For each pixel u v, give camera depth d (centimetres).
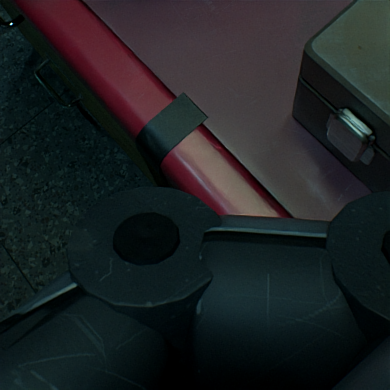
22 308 5.5
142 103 31.1
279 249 5.6
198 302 5.4
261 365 5.2
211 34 32.4
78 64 33.0
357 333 5.1
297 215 27.7
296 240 5.7
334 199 27.8
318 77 23.9
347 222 5.8
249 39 32.0
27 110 126.0
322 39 23.2
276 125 29.7
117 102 31.6
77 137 121.9
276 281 5.3
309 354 5.1
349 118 23.2
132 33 33.0
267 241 5.7
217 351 5.3
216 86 31.0
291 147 29.2
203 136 30.0
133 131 31.1
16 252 113.4
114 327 5.2
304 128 29.5
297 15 32.2
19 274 111.6
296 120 29.7
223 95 30.8
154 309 5.2
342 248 5.5
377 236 5.6
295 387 5.2
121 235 5.8
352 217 5.8
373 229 5.7
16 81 129.3
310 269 5.4
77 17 33.9
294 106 28.6
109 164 118.6
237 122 30.1
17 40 133.7
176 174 29.6
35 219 115.7
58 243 113.2
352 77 22.4
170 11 33.3
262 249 5.6
